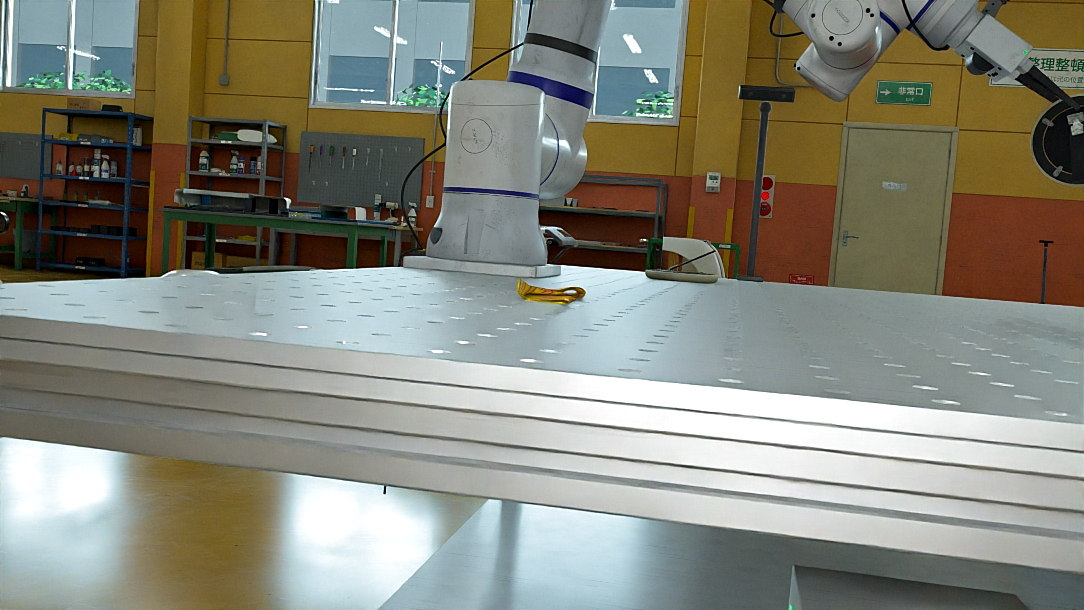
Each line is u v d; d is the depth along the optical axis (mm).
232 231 10906
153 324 537
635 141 9934
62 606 1931
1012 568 1862
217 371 508
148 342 514
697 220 9552
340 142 10551
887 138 9442
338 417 507
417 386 488
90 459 3057
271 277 1036
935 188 9376
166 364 514
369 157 10492
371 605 2054
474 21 10218
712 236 9531
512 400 479
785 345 697
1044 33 9101
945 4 1496
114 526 2436
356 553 2371
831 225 9582
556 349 563
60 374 537
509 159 1539
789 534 467
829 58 1469
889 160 9449
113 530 2405
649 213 9232
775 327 863
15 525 2388
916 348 755
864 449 448
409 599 1479
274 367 502
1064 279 9175
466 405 483
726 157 9463
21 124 11389
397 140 10417
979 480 449
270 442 516
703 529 1967
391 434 513
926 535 455
